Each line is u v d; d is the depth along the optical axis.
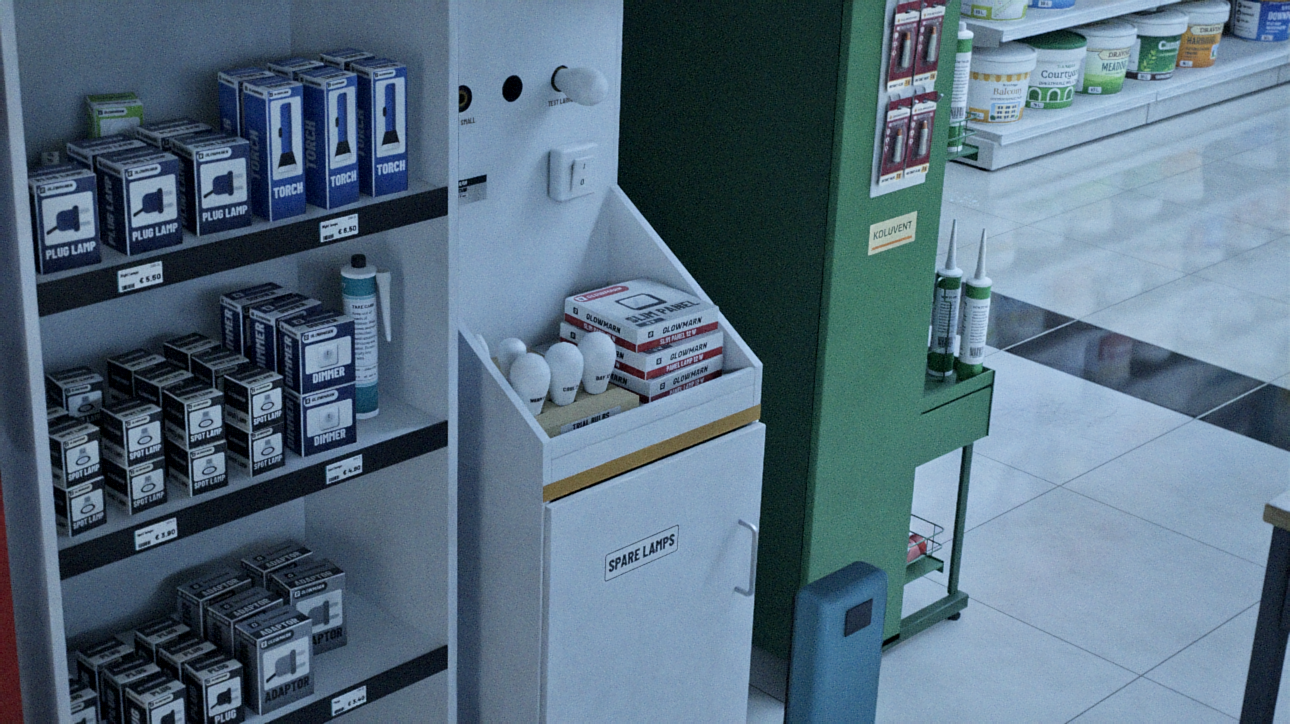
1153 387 5.290
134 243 2.394
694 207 3.647
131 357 2.653
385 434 2.771
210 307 2.898
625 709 3.121
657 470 3.003
